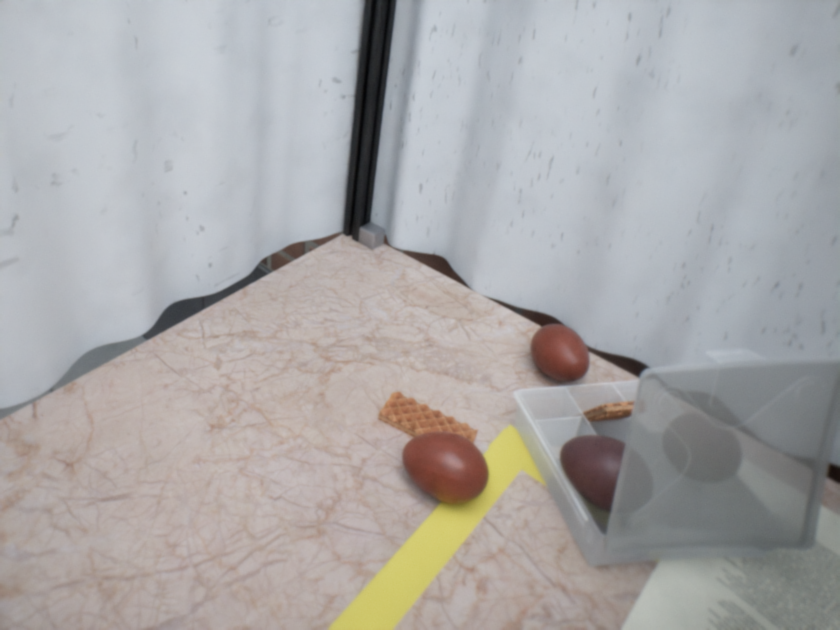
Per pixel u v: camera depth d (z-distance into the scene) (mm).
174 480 607
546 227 813
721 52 631
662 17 654
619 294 766
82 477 604
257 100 801
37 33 572
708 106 654
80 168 650
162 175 742
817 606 557
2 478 597
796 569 577
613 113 726
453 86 856
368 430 672
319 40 845
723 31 624
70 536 552
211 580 527
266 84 814
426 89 867
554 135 766
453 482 573
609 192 746
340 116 911
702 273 698
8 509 570
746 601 547
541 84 753
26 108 584
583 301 805
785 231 648
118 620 496
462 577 541
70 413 669
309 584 529
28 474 603
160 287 798
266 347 771
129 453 631
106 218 689
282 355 761
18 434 642
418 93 872
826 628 545
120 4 613
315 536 566
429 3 822
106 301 735
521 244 836
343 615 508
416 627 504
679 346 735
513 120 784
